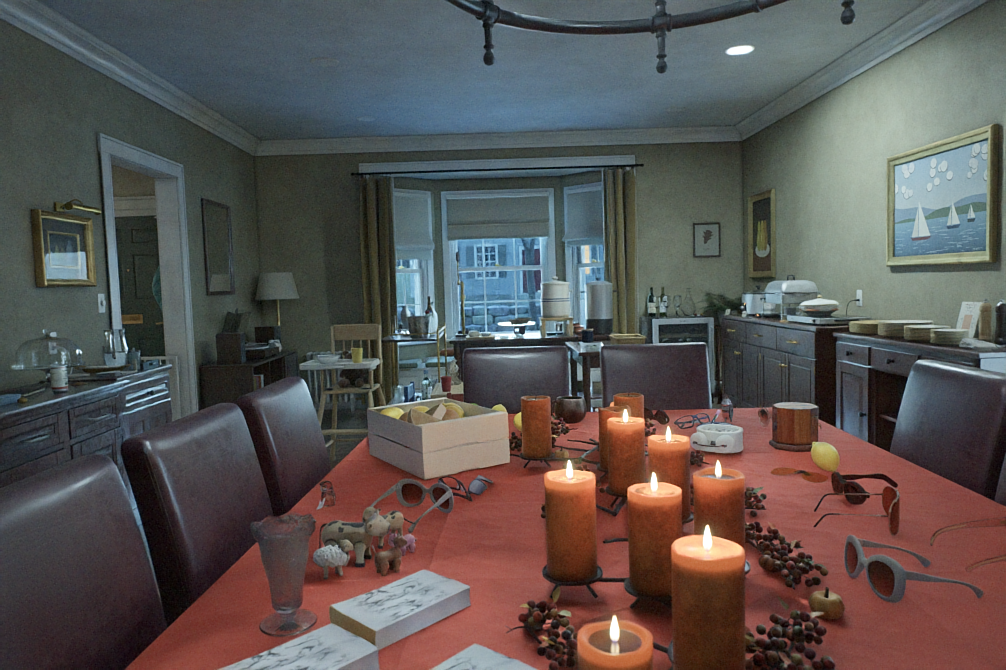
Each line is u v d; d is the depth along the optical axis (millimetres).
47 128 3922
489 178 8011
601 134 7324
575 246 7851
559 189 8026
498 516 1492
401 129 6992
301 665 870
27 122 3753
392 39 4446
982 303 3644
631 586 1049
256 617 1065
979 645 921
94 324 4324
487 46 1621
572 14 4125
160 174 5333
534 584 1150
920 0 4082
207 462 1427
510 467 1887
